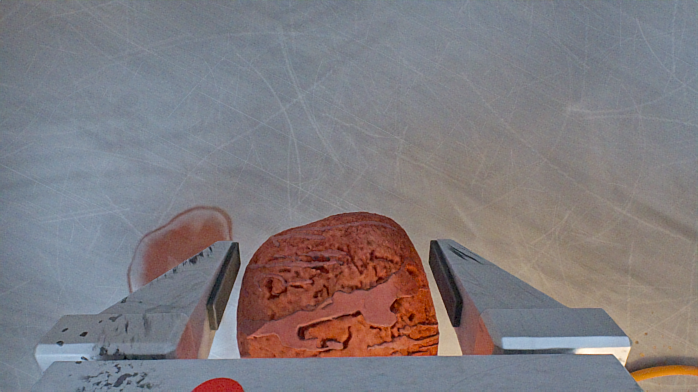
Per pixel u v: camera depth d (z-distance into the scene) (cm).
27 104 30.8
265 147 31.9
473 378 7.3
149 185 31.1
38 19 31.2
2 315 29.7
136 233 30.8
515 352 8.6
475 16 34.0
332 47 32.9
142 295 10.6
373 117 32.8
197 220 31.2
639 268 33.7
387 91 33.0
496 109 33.6
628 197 34.0
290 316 11.9
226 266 12.6
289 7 32.8
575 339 8.7
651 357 33.3
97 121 31.1
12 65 30.9
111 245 30.6
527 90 33.9
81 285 30.3
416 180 32.7
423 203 32.6
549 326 9.0
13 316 29.8
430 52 33.5
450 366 7.5
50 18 31.3
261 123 32.0
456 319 11.3
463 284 11.1
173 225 31.0
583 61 34.5
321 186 32.1
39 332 29.8
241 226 31.4
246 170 31.7
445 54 33.6
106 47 31.5
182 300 10.4
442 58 33.5
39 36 31.1
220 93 31.9
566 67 34.3
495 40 34.0
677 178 34.5
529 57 34.1
